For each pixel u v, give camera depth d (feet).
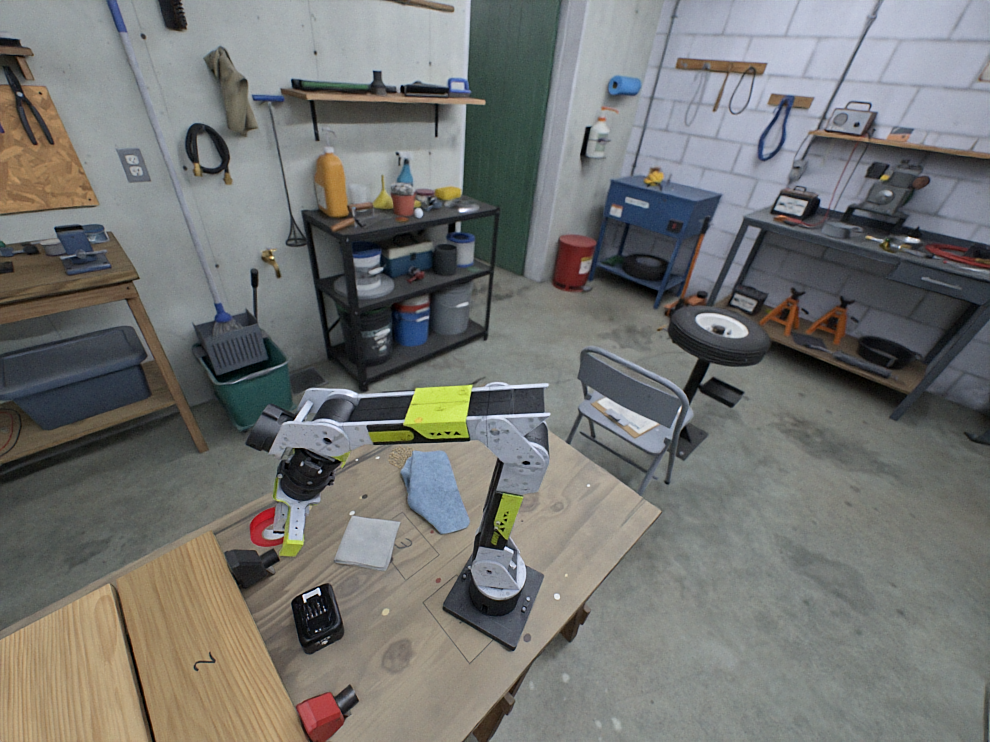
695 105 10.436
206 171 5.450
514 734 3.886
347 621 2.334
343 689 1.961
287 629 2.279
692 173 11.037
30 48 4.180
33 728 1.711
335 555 2.635
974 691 4.481
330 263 7.486
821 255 9.700
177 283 6.021
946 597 5.324
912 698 4.381
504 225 12.160
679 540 5.686
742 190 10.364
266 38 5.386
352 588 2.481
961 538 6.084
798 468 6.972
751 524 5.991
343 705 1.901
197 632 2.032
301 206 6.677
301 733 1.761
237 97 5.229
